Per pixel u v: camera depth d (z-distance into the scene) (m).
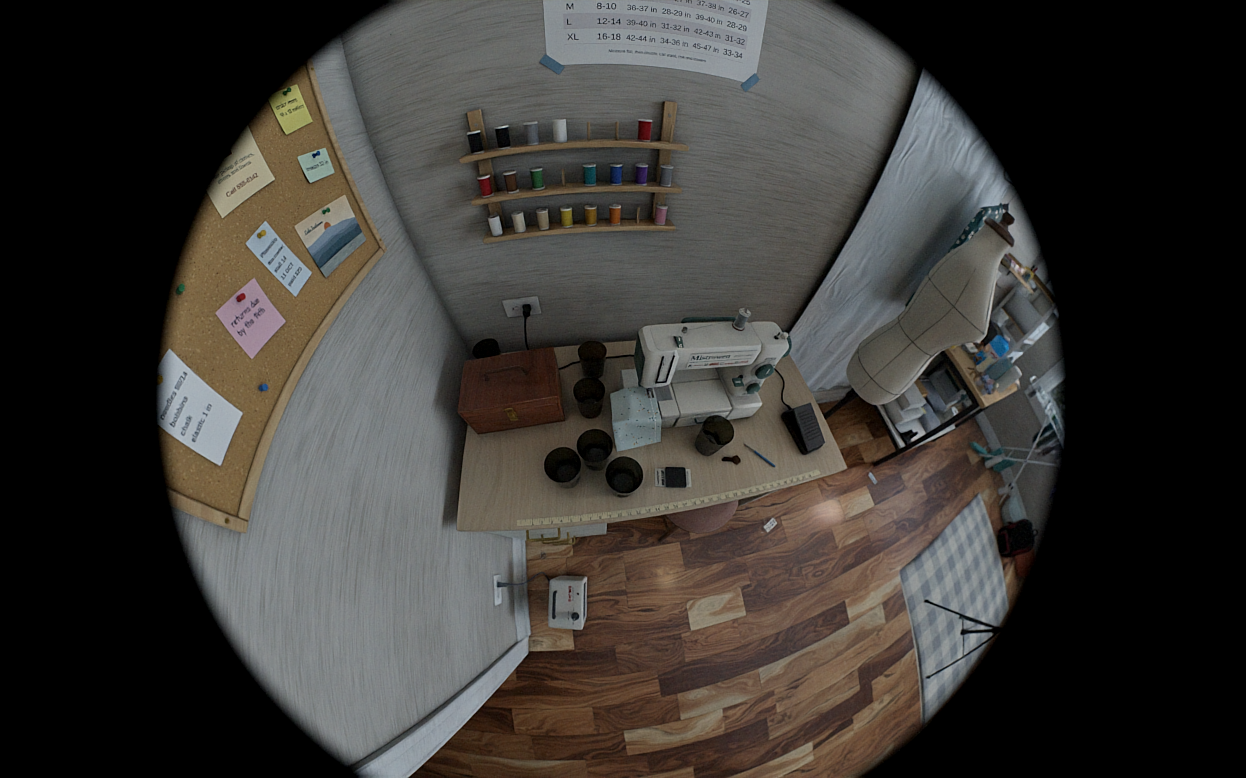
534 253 0.658
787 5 0.160
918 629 0.799
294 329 0.245
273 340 0.210
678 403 0.720
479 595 0.712
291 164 0.169
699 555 1.214
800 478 0.686
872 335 0.739
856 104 0.311
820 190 0.532
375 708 0.202
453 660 0.468
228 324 0.139
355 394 0.382
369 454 0.403
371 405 0.424
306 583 0.205
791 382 0.877
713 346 0.560
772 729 0.681
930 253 0.635
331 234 0.289
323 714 0.115
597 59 0.300
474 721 0.716
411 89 0.269
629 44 0.277
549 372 0.702
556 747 0.683
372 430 0.420
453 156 0.413
